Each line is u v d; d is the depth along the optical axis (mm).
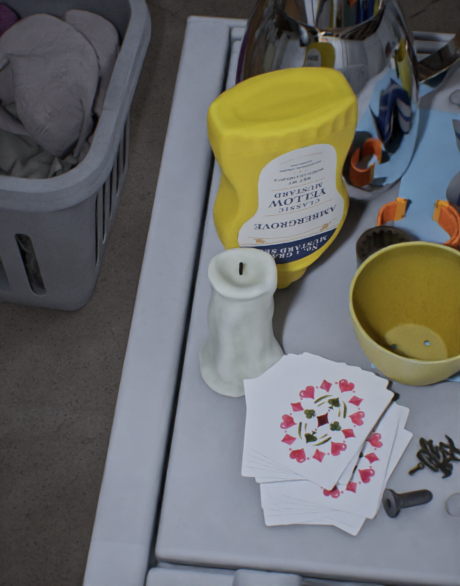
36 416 2036
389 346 911
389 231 920
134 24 2000
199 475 859
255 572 698
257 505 846
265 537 833
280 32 893
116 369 2087
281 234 869
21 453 1997
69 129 1905
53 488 1961
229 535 834
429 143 1031
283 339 923
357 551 827
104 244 2188
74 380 2075
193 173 1016
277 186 827
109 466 865
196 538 832
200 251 1007
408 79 931
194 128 1045
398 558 824
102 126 1873
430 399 893
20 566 1887
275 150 794
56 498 1952
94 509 1941
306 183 835
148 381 903
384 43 894
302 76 812
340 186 859
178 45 2529
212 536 833
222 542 831
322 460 840
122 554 826
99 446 2004
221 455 868
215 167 1021
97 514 846
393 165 974
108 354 2104
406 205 993
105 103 1898
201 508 845
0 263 2209
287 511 837
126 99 1929
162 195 1003
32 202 1815
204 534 834
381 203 997
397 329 920
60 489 1960
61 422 2029
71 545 1906
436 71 972
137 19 2007
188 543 830
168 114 2420
